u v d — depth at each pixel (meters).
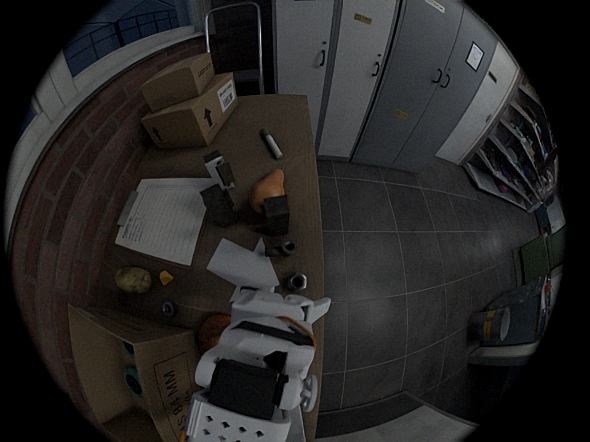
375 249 1.115
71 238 0.193
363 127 1.110
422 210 1.259
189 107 0.310
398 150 1.230
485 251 1.034
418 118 0.883
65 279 0.149
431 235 1.151
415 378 0.637
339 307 0.954
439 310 0.866
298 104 0.534
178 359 0.166
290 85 0.844
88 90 0.124
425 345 0.758
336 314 0.935
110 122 0.279
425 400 0.485
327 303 0.179
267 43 0.813
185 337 0.205
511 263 0.880
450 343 0.707
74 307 0.096
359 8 0.307
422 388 0.567
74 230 0.206
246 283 0.278
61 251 0.151
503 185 1.195
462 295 0.881
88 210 0.262
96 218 0.294
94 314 0.125
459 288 0.916
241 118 0.493
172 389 0.119
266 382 0.056
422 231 1.169
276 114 0.499
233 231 0.321
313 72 0.749
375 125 1.050
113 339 0.177
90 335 0.117
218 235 0.317
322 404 0.645
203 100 0.338
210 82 0.382
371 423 0.378
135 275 0.230
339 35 0.501
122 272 0.224
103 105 0.220
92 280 0.255
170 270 0.283
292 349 0.085
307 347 0.087
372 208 1.261
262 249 0.305
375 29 0.406
